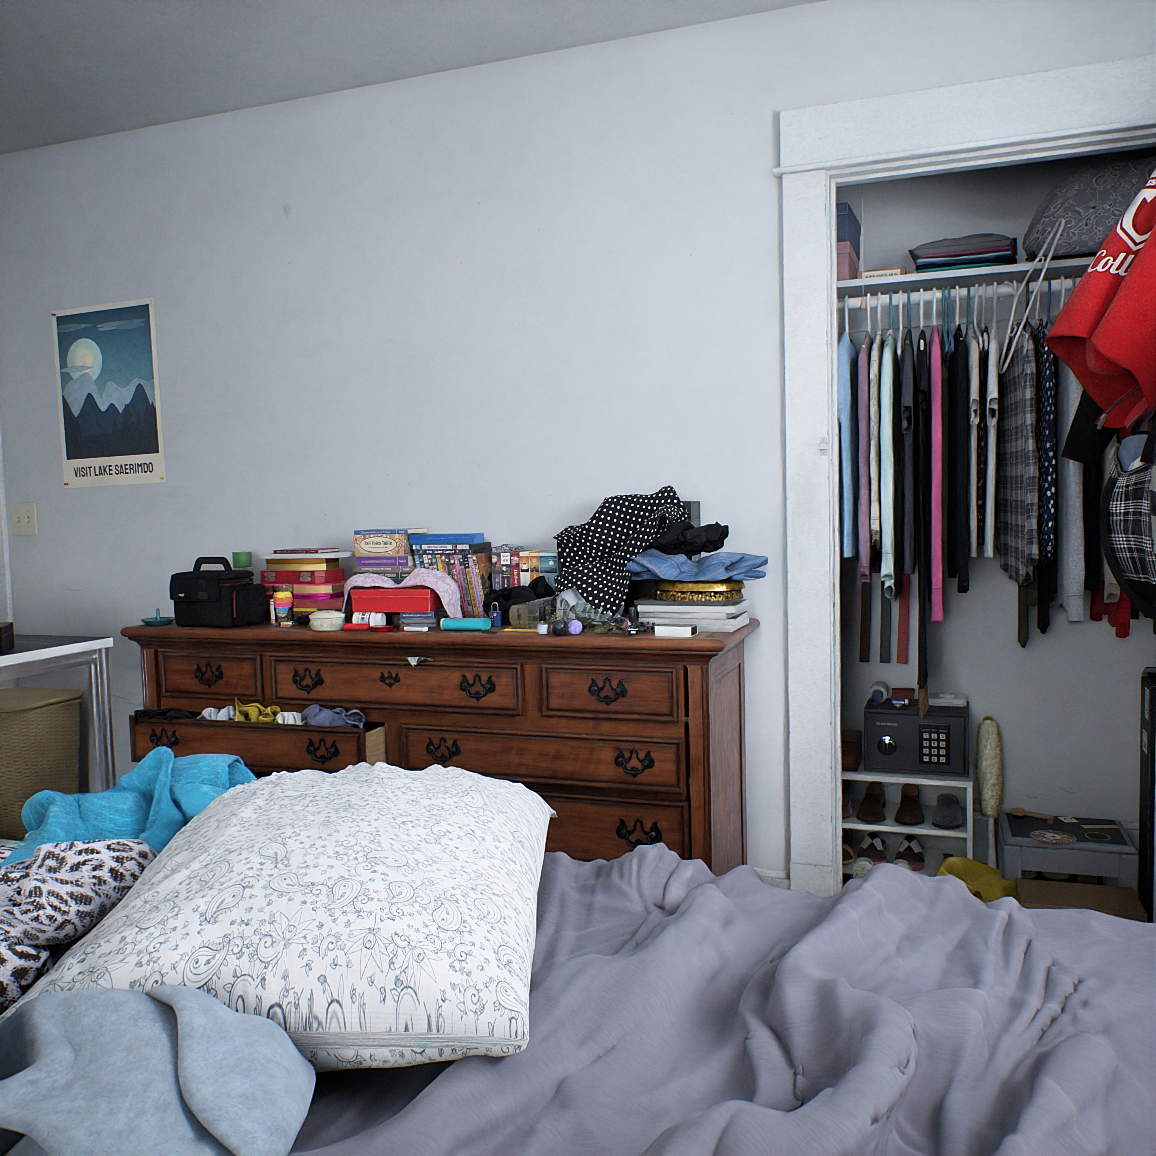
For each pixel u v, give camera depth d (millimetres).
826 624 2822
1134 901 2785
